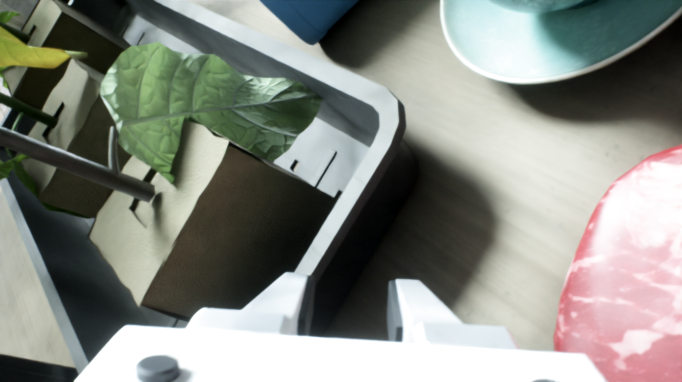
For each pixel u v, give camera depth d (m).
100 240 0.300
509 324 0.232
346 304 0.287
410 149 0.296
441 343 0.112
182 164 0.273
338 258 0.264
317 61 0.292
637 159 0.222
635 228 0.197
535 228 0.239
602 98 0.239
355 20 0.360
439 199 0.274
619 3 0.240
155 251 0.262
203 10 0.391
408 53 0.320
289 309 0.140
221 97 0.304
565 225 0.231
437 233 0.268
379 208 0.268
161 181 0.286
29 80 0.484
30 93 0.489
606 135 0.233
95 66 0.503
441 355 0.100
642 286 0.189
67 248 0.447
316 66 0.291
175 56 0.302
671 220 0.191
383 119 0.248
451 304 0.251
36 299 0.508
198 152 0.269
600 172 0.229
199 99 0.296
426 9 0.323
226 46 0.395
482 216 0.256
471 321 0.242
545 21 0.261
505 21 0.273
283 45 0.316
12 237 0.592
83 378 0.087
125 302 0.405
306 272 0.246
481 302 0.242
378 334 0.269
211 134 0.266
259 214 0.274
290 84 0.317
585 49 0.240
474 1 0.285
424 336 0.114
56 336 0.463
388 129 0.245
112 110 0.263
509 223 0.247
